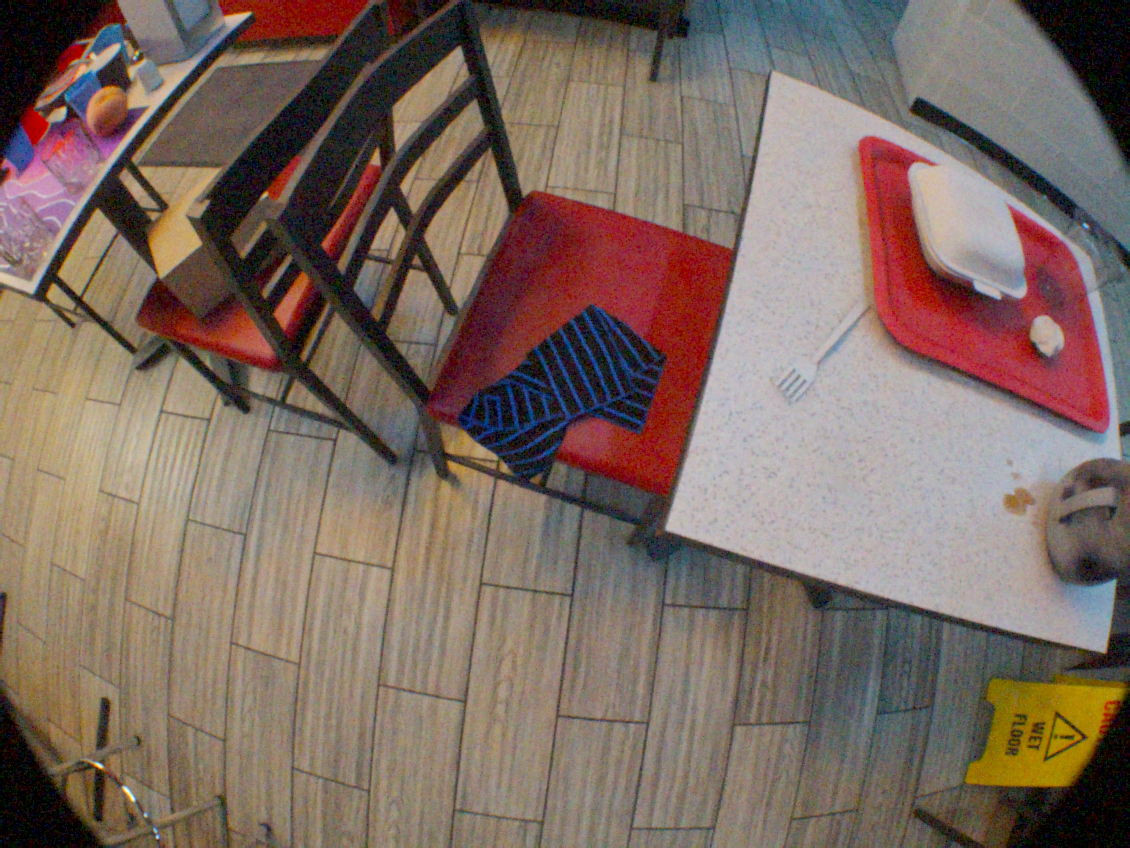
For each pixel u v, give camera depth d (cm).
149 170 148.2
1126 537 28.3
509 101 153.8
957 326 46.6
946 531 40.3
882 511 40.8
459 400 71.7
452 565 111.6
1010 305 48.2
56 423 117.2
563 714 102.7
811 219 49.8
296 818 91.0
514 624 108.3
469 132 148.8
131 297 130.6
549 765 99.2
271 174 46.7
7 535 104.8
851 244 49.1
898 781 95.7
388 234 136.3
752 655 106.9
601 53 164.1
